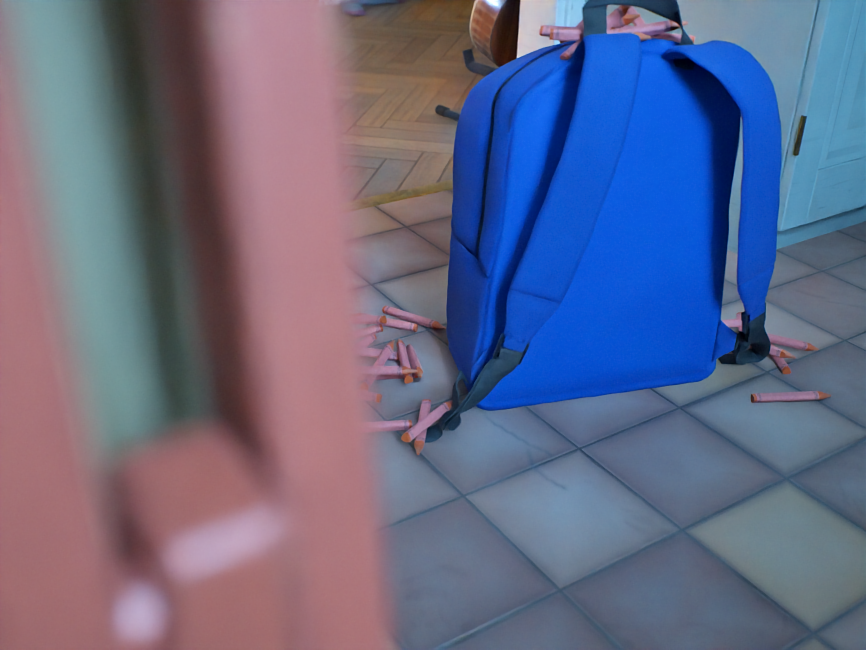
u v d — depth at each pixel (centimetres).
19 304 10.7
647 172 103.4
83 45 18.8
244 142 13.1
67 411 11.5
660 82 98.6
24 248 10.5
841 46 135.9
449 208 170.1
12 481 11.5
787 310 138.5
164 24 14.0
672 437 110.3
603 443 109.0
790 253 156.1
